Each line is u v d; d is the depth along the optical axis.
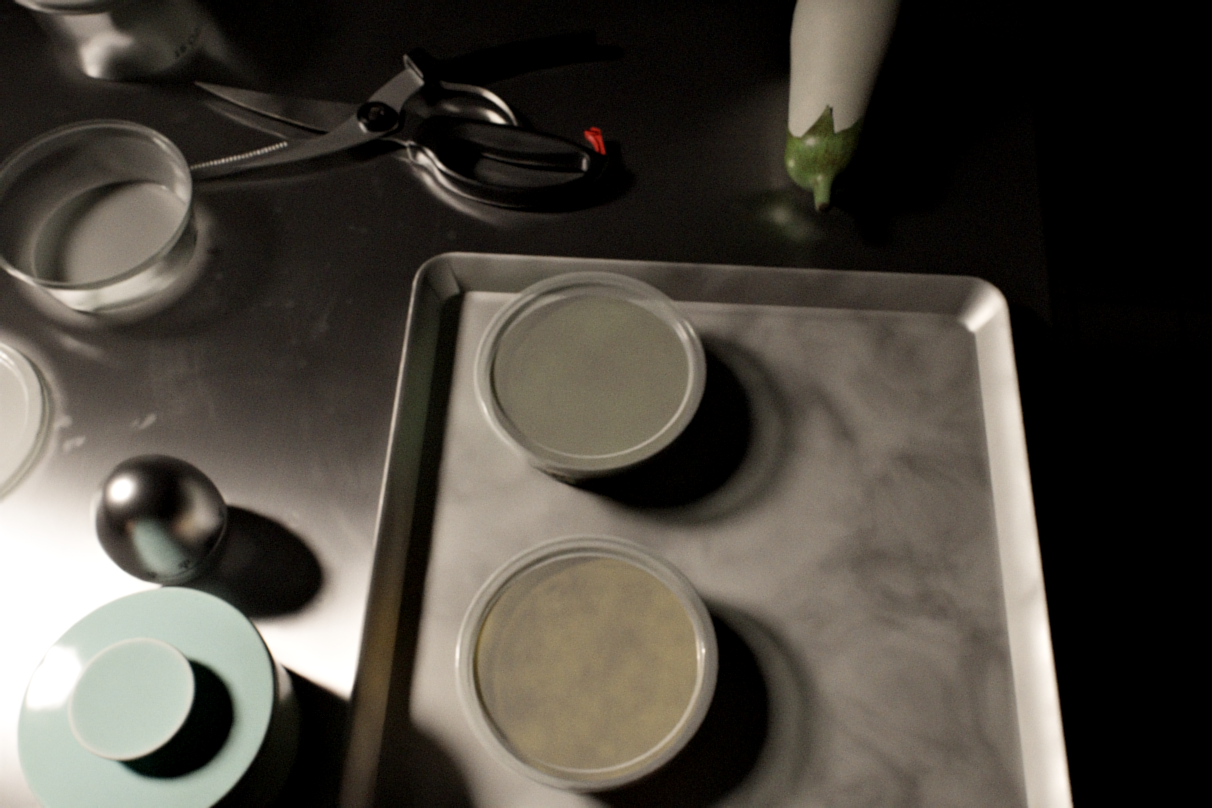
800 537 0.600
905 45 0.693
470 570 0.589
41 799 0.457
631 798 0.538
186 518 0.542
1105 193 1.811
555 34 0.743
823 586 0.587
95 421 0.631
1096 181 1.822
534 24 0.772
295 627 0.578
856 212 0.702
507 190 0.686
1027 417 0.637
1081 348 1.679
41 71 0.748
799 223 0.698
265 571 0.592
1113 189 1.815
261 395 0.639
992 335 0.643
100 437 0.626
